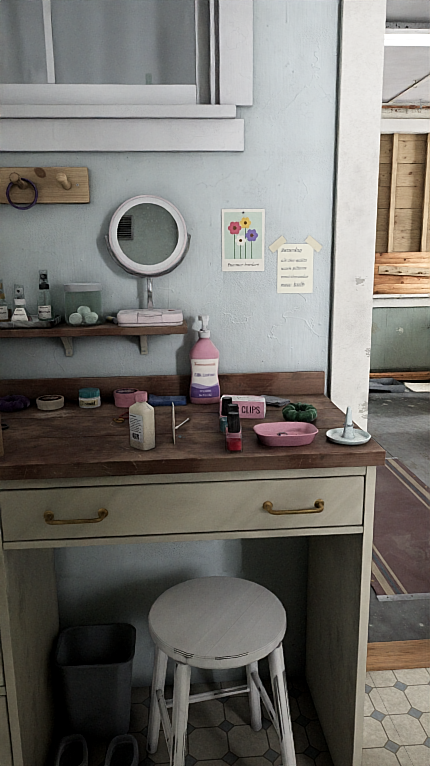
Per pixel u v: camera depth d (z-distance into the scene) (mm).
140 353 1505
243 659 1167
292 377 1532
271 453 1109
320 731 1546
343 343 1518
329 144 1431
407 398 4899
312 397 1516
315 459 1109
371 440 1176
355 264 1477
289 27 1369
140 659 1693
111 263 1453
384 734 1534
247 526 1149
